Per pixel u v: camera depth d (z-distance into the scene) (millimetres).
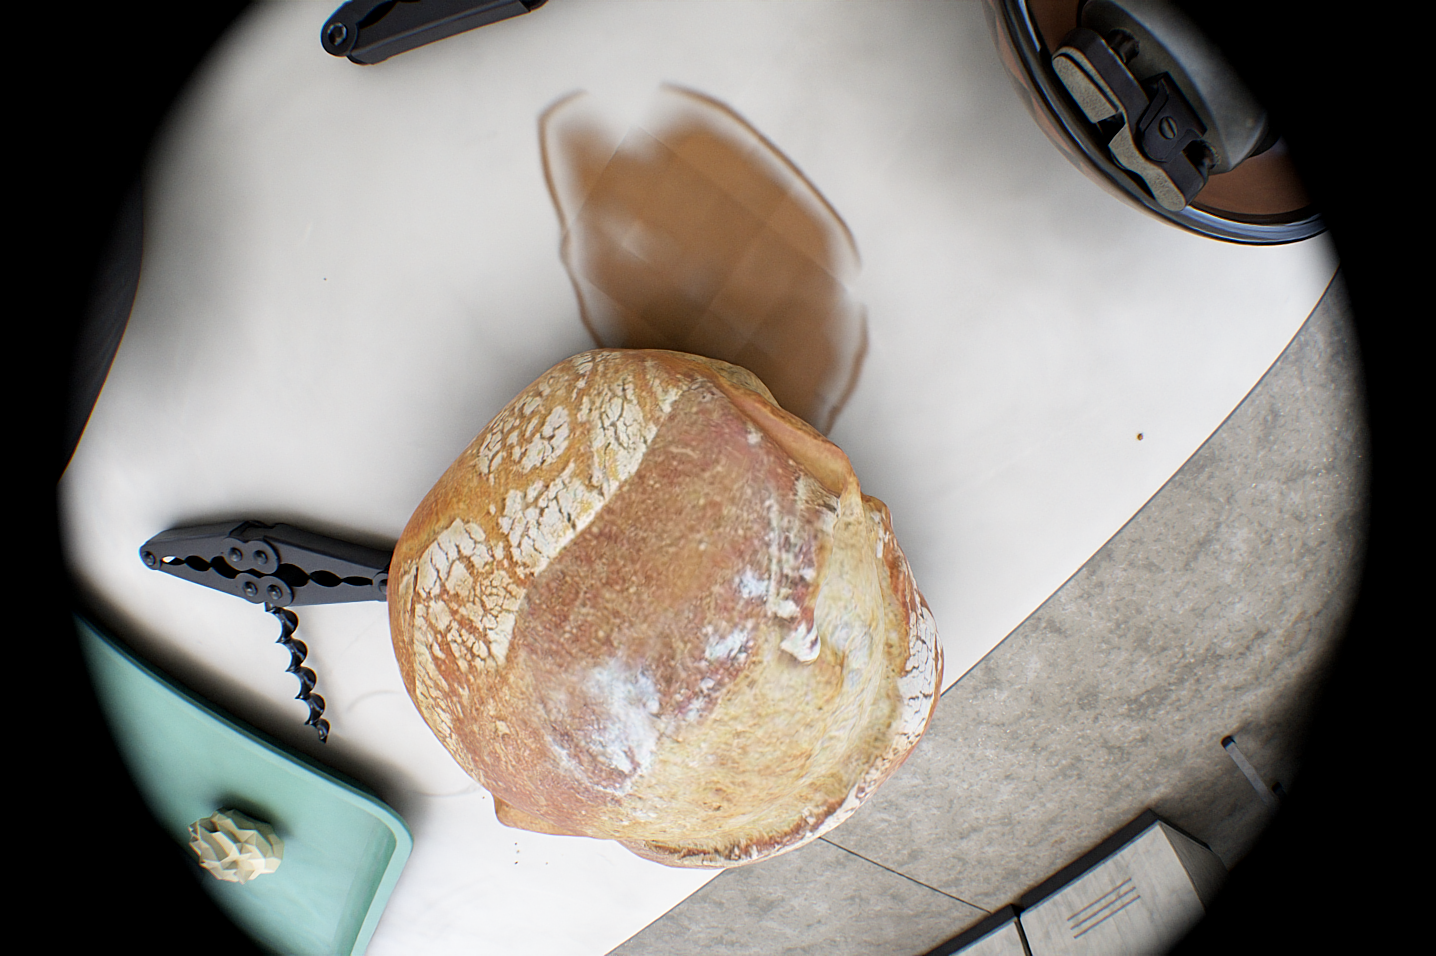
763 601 136
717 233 185
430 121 174
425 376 207
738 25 162
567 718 139
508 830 306
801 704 143
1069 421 205
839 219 182
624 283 192
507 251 190
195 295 197
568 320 198
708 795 146
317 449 220
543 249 189
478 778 167
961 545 226
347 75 168
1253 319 187
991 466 213
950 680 253
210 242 189
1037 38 108
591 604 137
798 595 138
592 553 139
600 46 165
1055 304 190
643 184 180
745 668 135
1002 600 236
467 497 157
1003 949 1343
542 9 161
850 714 155
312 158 178
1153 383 198
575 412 151
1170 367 196
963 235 183
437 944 368
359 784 288
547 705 140
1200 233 122
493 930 353
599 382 154
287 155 178
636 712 136
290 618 245
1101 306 189
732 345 199
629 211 183
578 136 175
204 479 228
